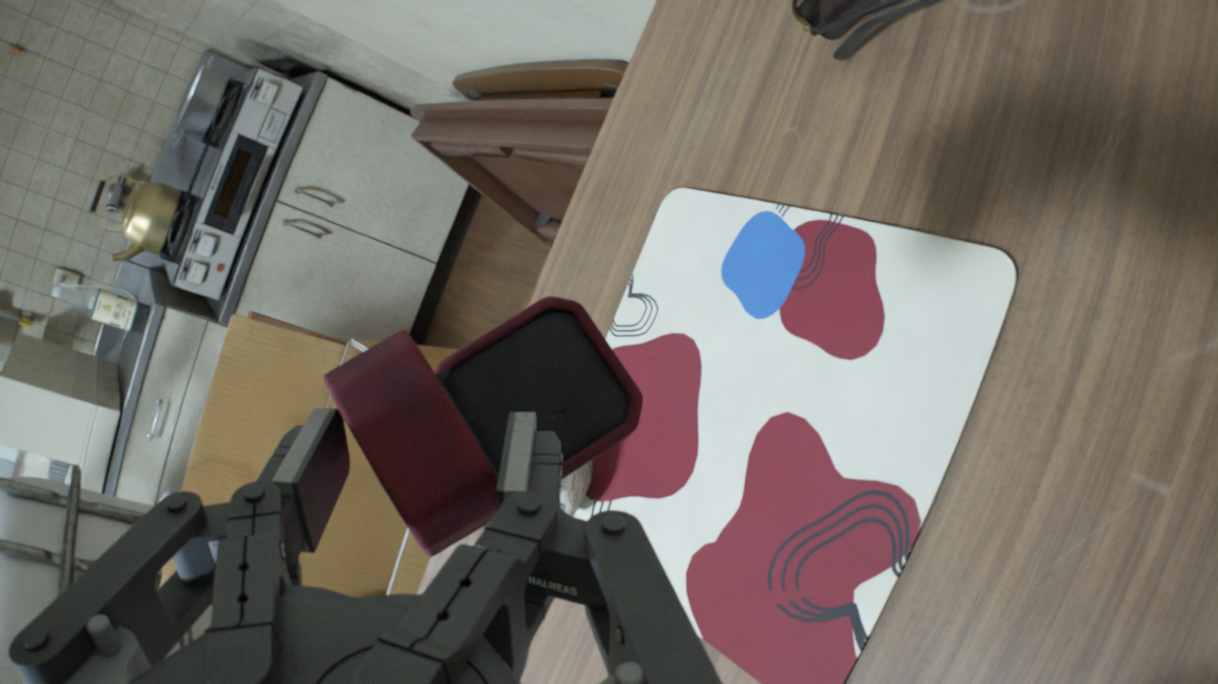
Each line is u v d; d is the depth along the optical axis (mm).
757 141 459
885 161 382
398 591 687
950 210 345
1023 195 316
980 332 314
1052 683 244
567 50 1087
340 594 135
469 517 185
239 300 1875
